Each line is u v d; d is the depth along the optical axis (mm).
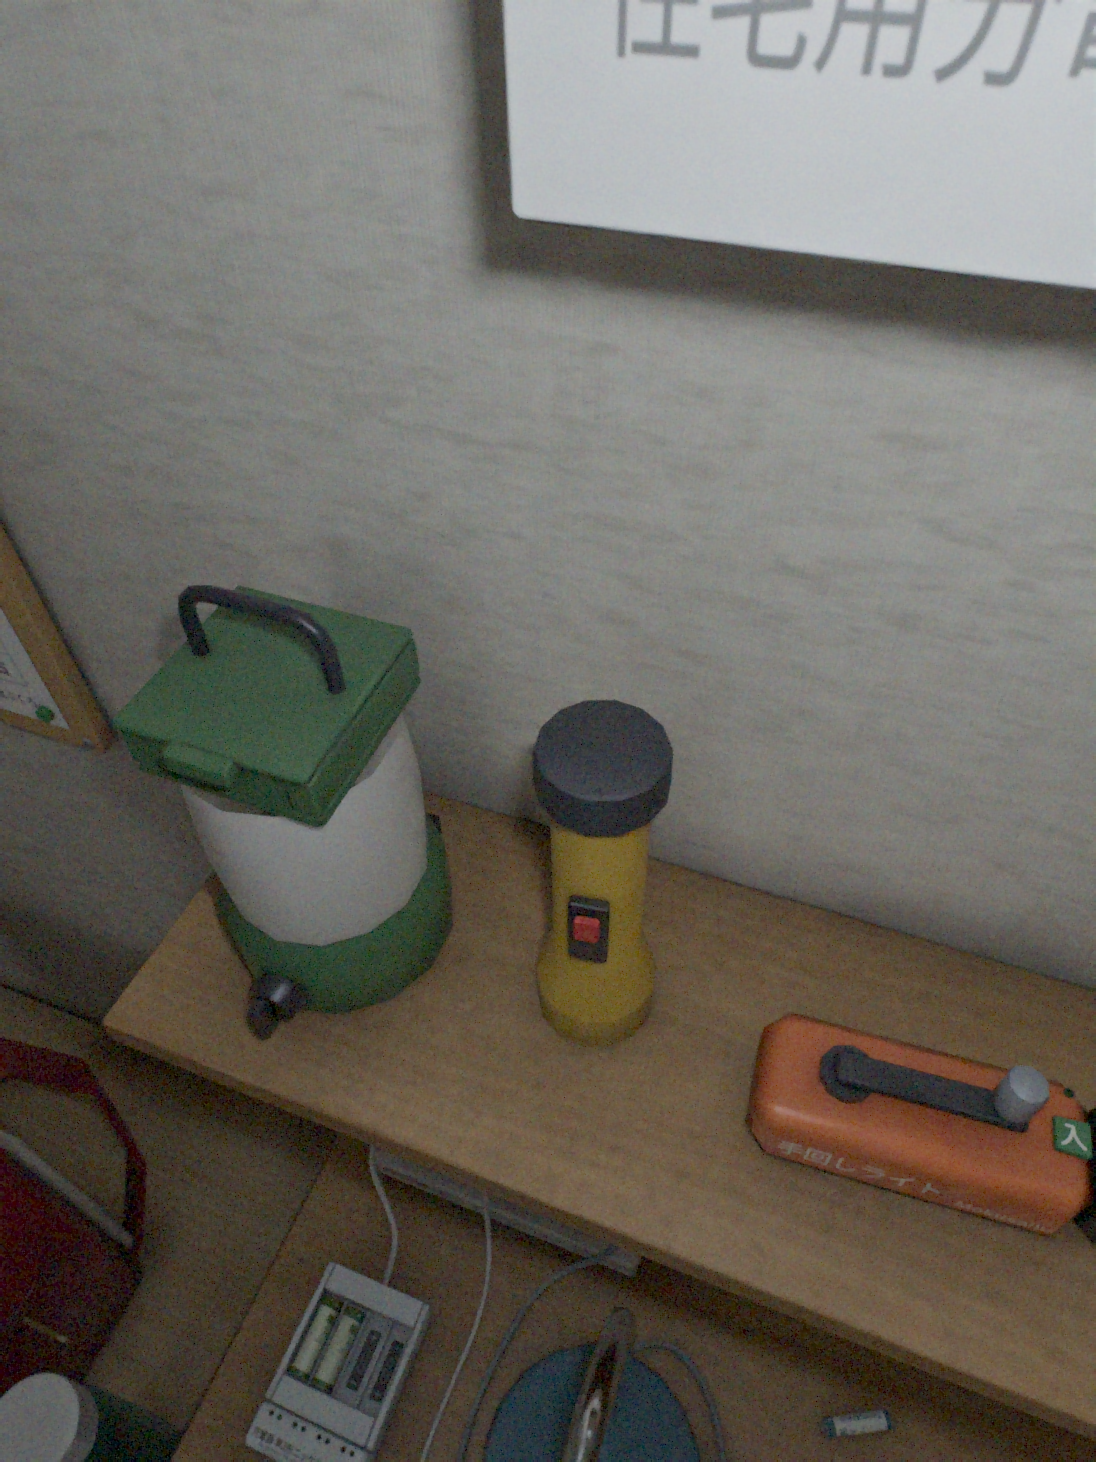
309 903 370
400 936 406
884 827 409
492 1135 393
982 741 357
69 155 323
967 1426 662
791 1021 384
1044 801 367
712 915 461
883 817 405
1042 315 251
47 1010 1129
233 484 406
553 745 312
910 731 366
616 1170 382
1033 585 306
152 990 439
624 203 170
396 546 397
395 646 348
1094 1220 348
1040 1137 351
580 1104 401
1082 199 145
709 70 151
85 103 308
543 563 374
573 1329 706
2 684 576
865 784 395
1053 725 341
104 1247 856
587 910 345
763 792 421
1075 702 331
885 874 430
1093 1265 357
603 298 291
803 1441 658
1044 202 147
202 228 324
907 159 150
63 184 332
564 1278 728
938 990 432
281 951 397
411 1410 674
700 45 149
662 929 456
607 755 308
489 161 275
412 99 270
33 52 302
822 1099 362
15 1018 1123
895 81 144
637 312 290
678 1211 372
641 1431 643
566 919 366
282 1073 412
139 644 520
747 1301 716
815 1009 427
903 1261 359
